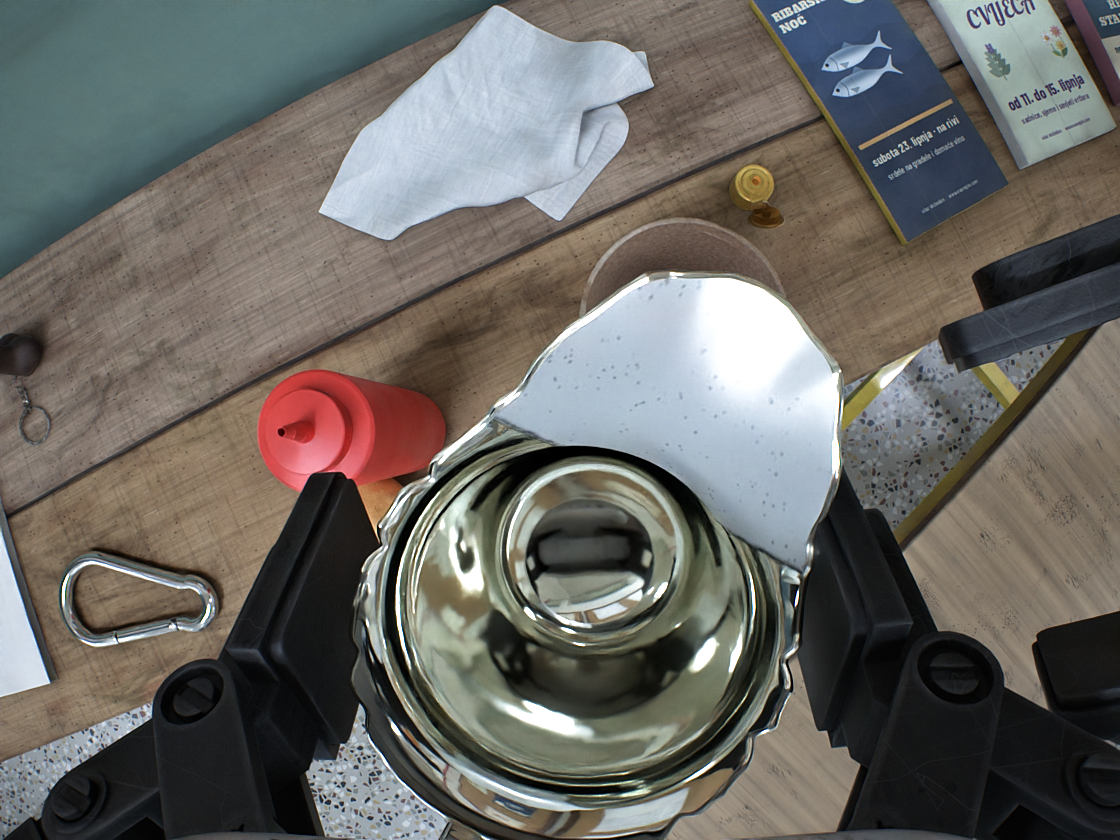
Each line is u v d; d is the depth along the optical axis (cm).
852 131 42.6
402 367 43.7
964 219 43.1
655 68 43.9
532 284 43.7
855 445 115.9
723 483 10.1
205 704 8.0
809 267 43.3
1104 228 8.0
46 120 36.0
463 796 10.4
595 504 16.7
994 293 9.0
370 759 116.4
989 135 43.2
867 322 43.1
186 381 44.0
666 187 43.9
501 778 10.9
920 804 5.9
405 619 11.3
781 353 8.8
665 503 16.0
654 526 16.4
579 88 41.2
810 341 8.6
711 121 43.7
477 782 10.6
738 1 43.9
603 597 16.6
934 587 53.2
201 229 44.3
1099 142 43.0
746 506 10.0
